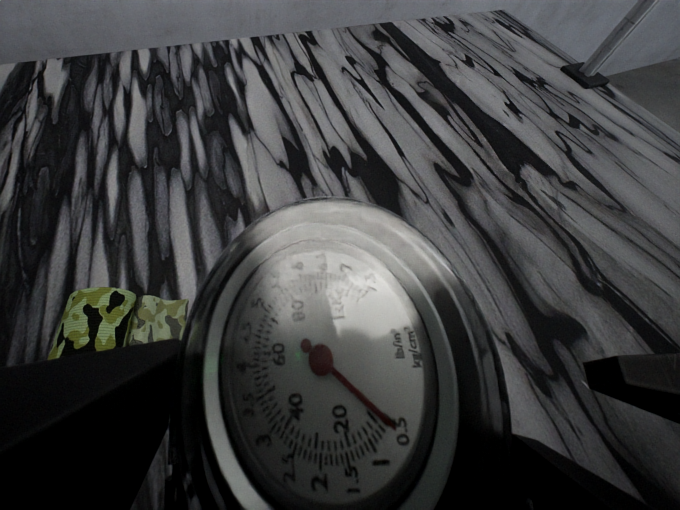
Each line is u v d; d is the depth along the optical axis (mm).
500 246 403
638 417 299
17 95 511
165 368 65
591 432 289
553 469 58
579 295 370
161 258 361
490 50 717
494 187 464
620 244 418
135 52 610
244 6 828
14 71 547
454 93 603
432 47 706
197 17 803
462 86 620
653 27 1742
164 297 335
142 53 609
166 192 416
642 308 366
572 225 432
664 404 73
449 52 698
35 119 481
